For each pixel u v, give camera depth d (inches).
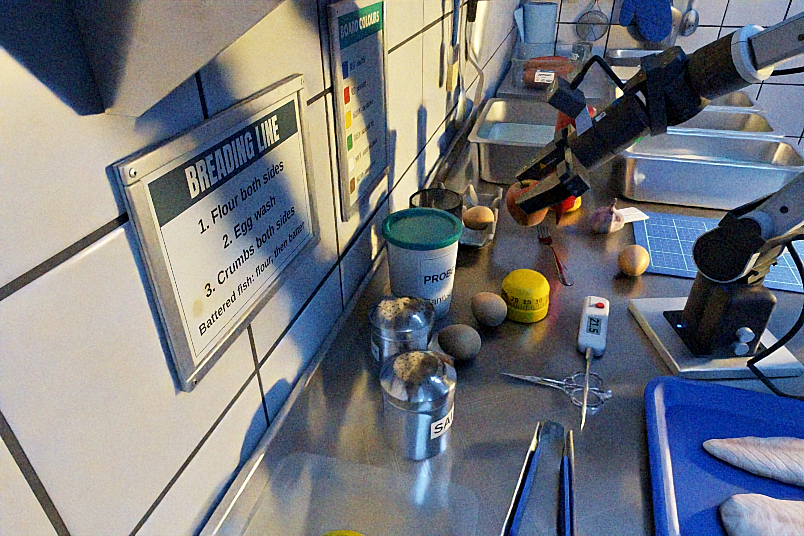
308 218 21.63
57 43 10.32
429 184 40.12
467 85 53.08
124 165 11.89
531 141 48.28
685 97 24.29
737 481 20.72
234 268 16.92
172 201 13.72
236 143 16.07
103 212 11.90
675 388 24.16
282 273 19.90
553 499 20.20
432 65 38.45
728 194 39.30
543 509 19.86
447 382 20.44
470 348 25.61
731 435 22.56
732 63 21.97
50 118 10.38
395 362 21.08
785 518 18.64
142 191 12.49
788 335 23.46
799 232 23.57
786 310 29.93
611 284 32.21
